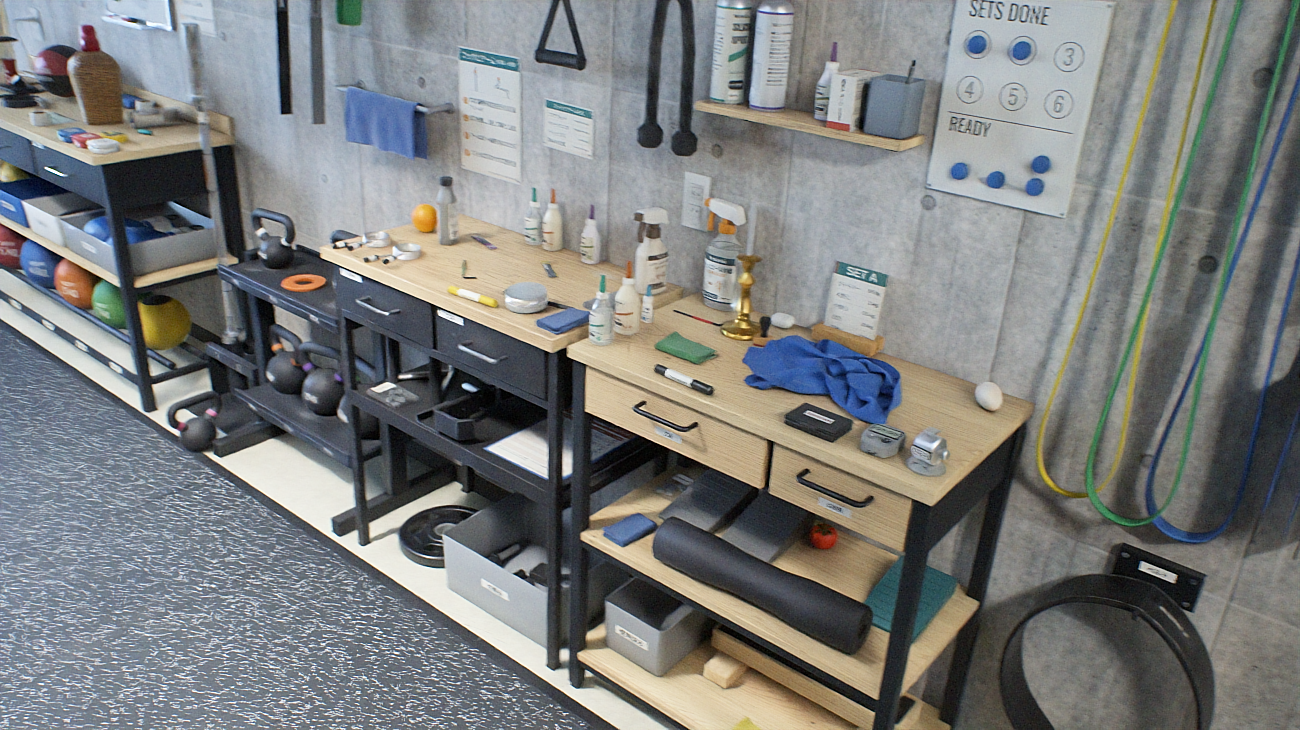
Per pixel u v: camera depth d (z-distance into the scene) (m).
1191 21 1.500
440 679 2.321
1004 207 1.762
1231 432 1.638
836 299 2.004
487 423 2.447
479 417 2.473
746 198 2.099
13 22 3.903
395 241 2.458
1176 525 1.740
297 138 3.070
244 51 3.109
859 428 1.711
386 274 2.264
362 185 2.933
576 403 2.008
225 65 3.201
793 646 1.838
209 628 2.437
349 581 2.624
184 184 3.237
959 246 1.836
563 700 2.279
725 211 2.086
